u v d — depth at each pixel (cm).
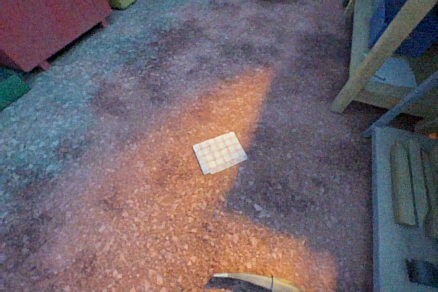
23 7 123.3
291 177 99.3
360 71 95.0
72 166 104.2
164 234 85.9
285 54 155.1
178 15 191.6
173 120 120.4
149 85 138.0
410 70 111.0
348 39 165.7
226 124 118.3
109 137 114.2
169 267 79.3
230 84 137.5
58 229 87.4
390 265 69.2
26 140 113.8
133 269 79.1
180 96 131.5
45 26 137.3
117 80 141.1
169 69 147.2
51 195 95.9
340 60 150.5
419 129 109.5
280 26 178.1
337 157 105.2
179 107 126.1
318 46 160.5
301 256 80.6
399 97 100.0
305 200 93.0
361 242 83.0
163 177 100.4
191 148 109.2
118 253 82.1
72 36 155.8
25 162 106.0
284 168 102.0
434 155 85.2
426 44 109.4
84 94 134.0
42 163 105.6
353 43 126.3
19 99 132.0
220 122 119.2
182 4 204.6
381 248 72.1
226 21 184.6
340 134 113.1
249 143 110.6
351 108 123.7
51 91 135.9
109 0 193.3
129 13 195.3
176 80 140.4
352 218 88.3
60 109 126.6
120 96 132.2
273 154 106.7
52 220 89.6
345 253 81.0
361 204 91.6
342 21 181.4
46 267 79.7
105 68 148.8
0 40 118.7
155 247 83.3
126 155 107.4
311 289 74.7
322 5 199.0
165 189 96.9
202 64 150.0
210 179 99.5
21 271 79.2
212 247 83.0
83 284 76.6
